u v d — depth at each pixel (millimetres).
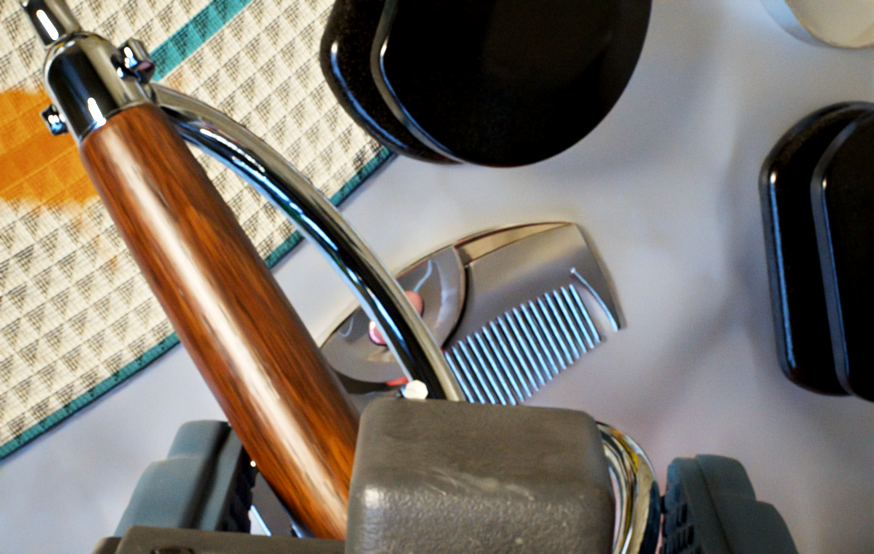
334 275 523
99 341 488
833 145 570
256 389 273
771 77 591
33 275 478
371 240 527
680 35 571
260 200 506
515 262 547
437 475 194
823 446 619
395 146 516
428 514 193
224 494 261
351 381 524
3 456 479
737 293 594
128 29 484
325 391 275
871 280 575
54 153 478
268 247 509
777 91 592
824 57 600
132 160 278
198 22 493
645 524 285
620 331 573
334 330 520
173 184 278
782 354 599
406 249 533
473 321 542
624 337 574
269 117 505
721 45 579
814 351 600
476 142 499
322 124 513
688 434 591
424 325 326
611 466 298
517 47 496
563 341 559
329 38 503
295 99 508
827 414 619
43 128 475
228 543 221
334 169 516
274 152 317
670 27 569
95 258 485
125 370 493
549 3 500
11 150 472
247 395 273
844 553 630
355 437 274
